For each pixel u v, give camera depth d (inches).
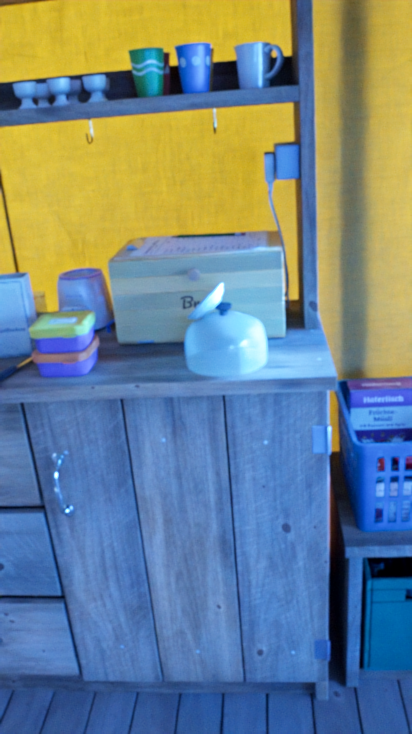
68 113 48.22
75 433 48.60
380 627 56.84
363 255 62.60
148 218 62.60
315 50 55.72
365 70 56.13
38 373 48.78
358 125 57.99
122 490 50.33
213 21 55.21
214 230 62.28
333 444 71.01
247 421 47.16
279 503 49.76
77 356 46.50
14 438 49.17
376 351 66.38
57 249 64.86
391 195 60.09
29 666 58.90
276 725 57.10
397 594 55.23
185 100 47.29
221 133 58.84
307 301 52.68
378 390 60.43
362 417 61.63
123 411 48.14
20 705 61.05
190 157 59.90
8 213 63.52
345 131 58.28
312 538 50.85
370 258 62.65
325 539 50.80
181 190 61.18
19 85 49.52
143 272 50.07
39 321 47.89
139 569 53.33
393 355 66.40
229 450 48.24
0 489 51.16
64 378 47.42
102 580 54.09
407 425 61.67
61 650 57.74
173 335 51.95
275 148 48.87
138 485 50.03
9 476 50.60
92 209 63.11
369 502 53.78
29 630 57.05
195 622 55.21
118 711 59.75
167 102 47.44
